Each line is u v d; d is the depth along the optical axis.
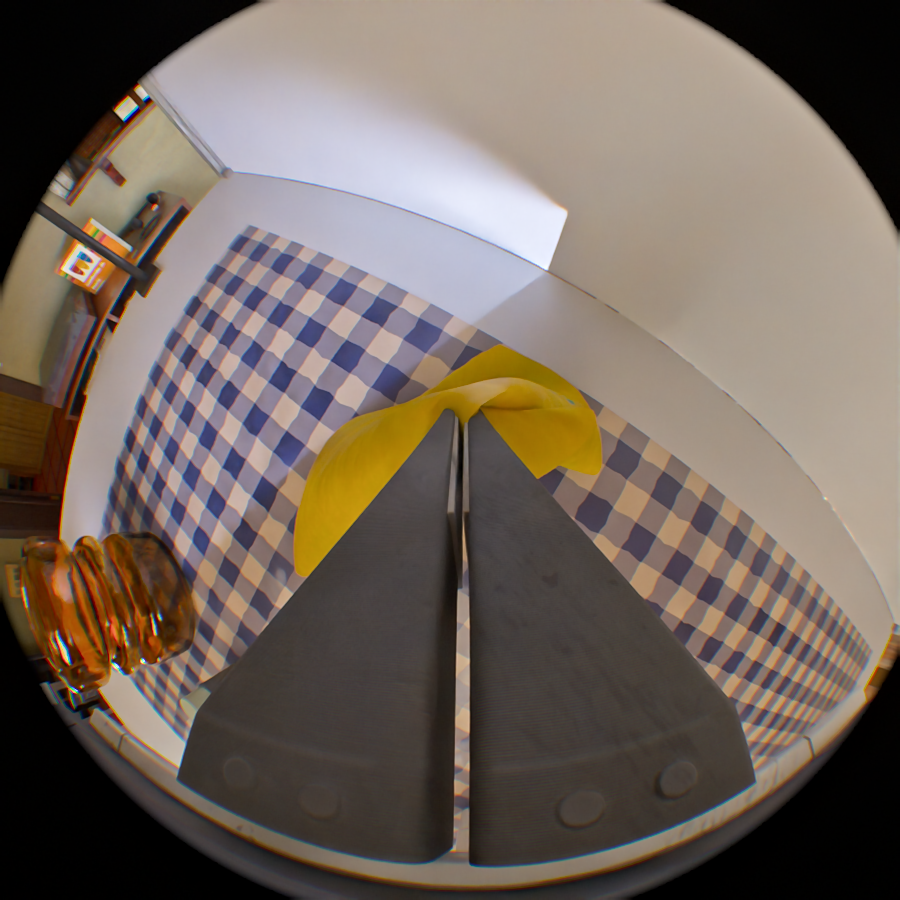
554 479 0.321
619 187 0.187
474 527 0.059
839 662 0.229
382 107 0.204
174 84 0.140
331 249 0.374
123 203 0.751
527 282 0.346
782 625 0.269
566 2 0.053
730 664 0.274
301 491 0.339
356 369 0.349
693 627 0.287
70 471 0.396
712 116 0.085
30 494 0.932
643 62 0.077
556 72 0.115
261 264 0.382
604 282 0.305
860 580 0.249
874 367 0.112
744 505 0.299
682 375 0.322
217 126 0.275
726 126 0.084
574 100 0.133
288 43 0.117
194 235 0.414
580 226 0.253
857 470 0.195
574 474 0.320
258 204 0.403
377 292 0.358
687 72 0.066
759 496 0.297
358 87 0.181
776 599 0.277
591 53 0.088
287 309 0.367
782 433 0.282
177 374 0.375
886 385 0.107
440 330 0.347
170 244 0.422
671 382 0.322
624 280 0.283
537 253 0.327
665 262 0.227
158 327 0.395
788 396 0.233
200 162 1.001
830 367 0.161
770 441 0.303
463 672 0.305
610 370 0.329
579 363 0.332
